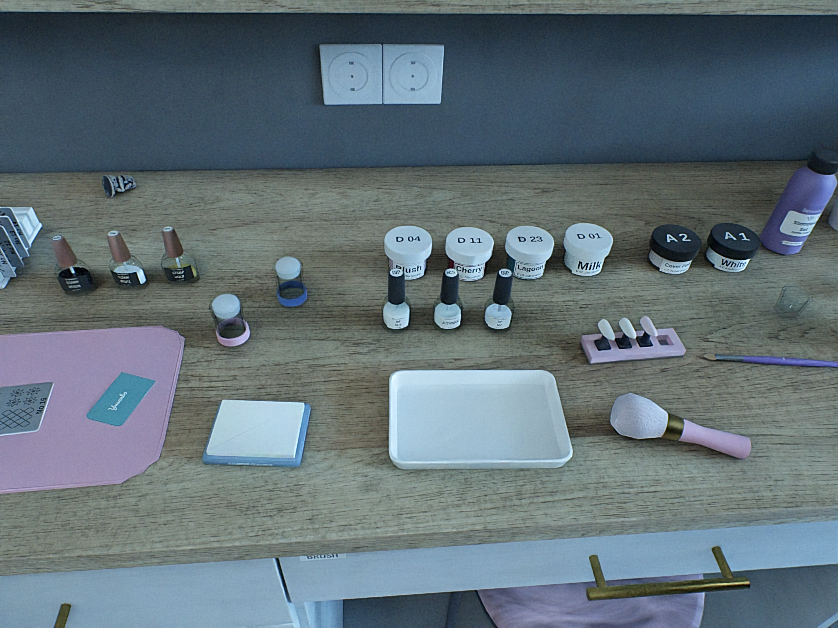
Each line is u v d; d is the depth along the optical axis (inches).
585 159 38.67
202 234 31.91
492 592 30.43
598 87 35.40
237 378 25.05
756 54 34.80
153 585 22.65
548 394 24.67
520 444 22.98
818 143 39.26
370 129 36.06
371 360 25.98
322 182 35.84
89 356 25.56
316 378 25.18
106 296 28.32
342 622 53.34
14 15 30.28
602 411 24.41
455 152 37.58
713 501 21.69
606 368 26.06
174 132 35.19
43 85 32.75
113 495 21.16
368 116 35.48
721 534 23.62
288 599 25.01
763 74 35.68
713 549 24.35
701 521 21.61
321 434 23.22
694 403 24.84
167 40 31.68
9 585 21.70
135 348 25.96
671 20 33.08
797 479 22.44
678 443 23.42
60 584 21.97
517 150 37.83
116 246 26.94
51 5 23.06
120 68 32.47
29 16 30.37
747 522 21.98
